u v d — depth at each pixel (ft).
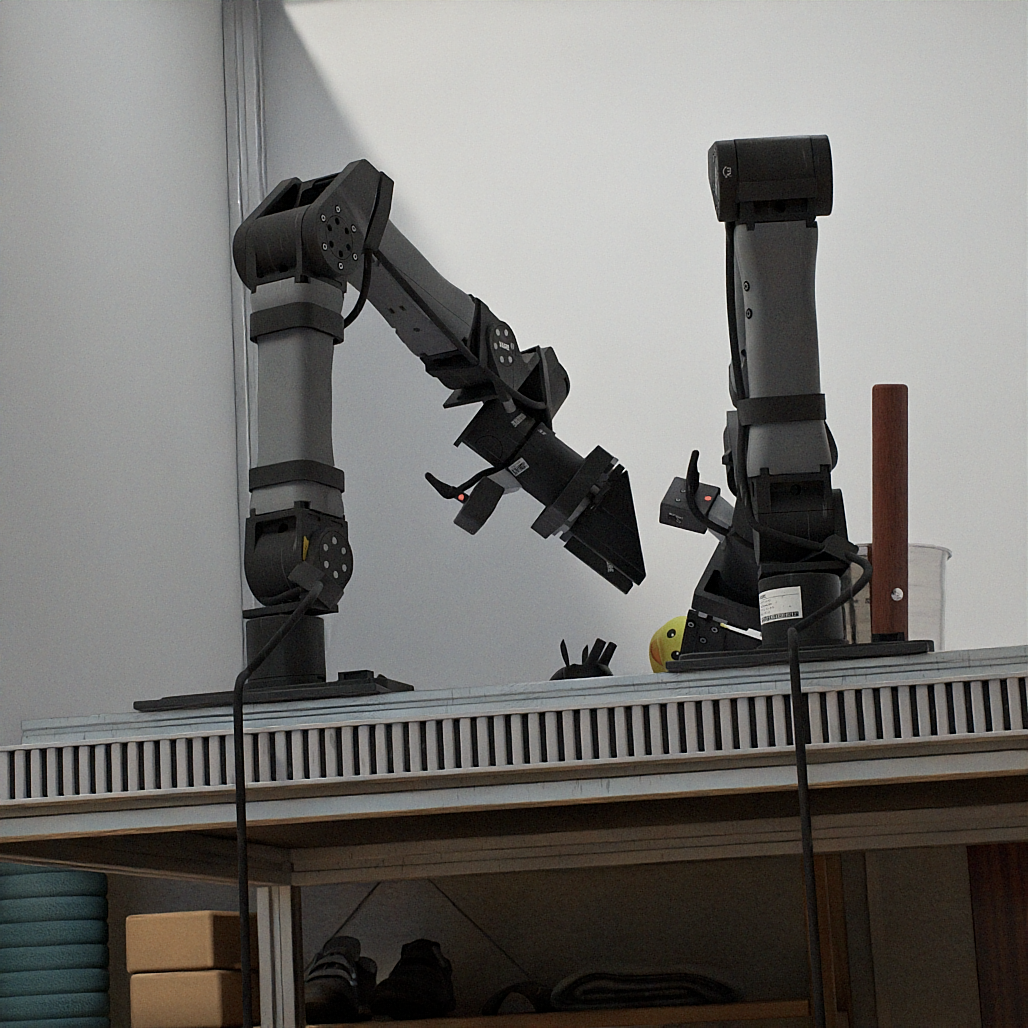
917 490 9.627
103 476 8.446
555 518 7.408
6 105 7.852
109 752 6.109
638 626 9.736
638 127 10.084
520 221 10.108
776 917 11.102
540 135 10.155
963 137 9.831
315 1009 10.382
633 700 5.881
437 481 7.449
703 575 7.191
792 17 10.044
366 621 9.941
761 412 6.262
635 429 9.873
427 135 10.245
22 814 6.284
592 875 11.284
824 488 6.247
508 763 5.926
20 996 10.783
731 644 7.216
